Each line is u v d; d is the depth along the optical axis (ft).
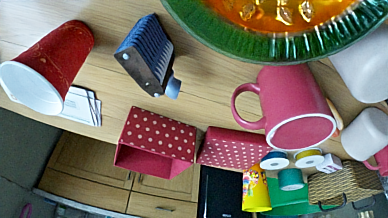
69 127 1.411
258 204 1.363
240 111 1.034
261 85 0.742
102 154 4.094
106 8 0.608
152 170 1.354
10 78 0.481
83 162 3.818
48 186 3.198
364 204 8.850
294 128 0.592
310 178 1.778
